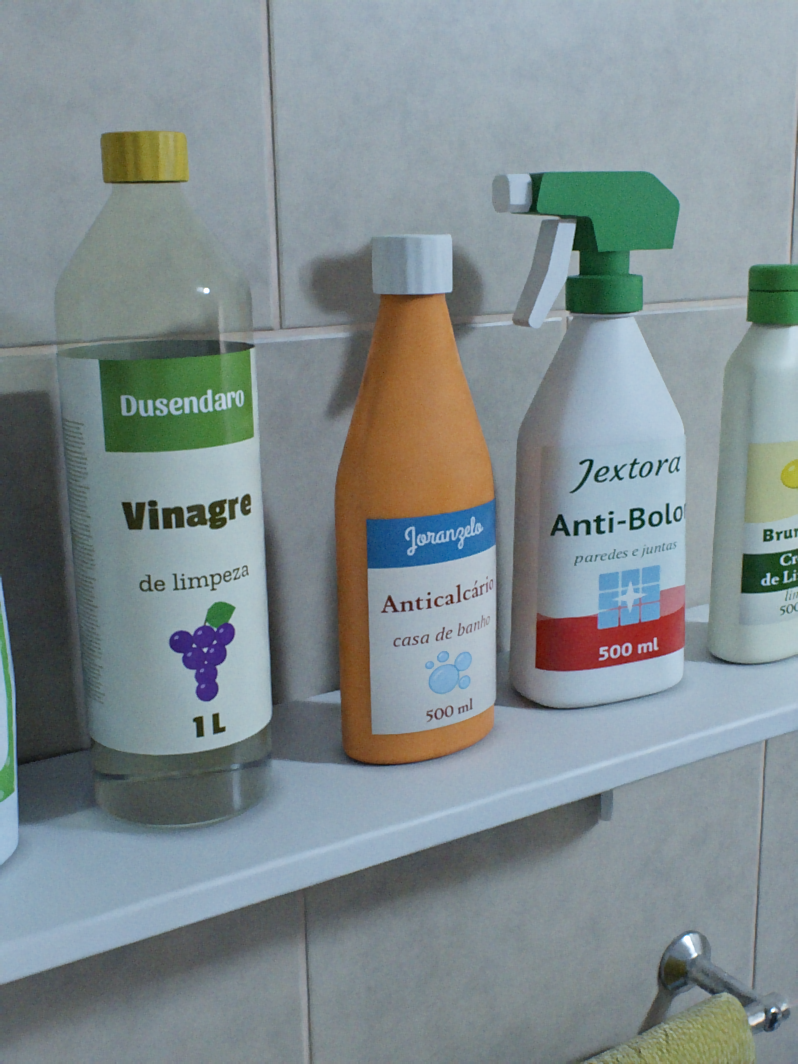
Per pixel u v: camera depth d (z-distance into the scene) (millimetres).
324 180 605
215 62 566
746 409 655
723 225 746
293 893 675
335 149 605
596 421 599
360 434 540
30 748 582
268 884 484
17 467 554
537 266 598
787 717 628
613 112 688
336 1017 706
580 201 583
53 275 546
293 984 686
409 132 624
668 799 815
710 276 748
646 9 686
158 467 472
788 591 680
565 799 558
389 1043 730
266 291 600
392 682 556
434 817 521
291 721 620
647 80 696
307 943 686
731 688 652
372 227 624
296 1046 695
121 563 482
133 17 544
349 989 707
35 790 550
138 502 475
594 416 599
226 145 576
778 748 864
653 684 640
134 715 497
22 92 526
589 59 673
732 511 670
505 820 542
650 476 614
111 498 477
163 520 477
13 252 536
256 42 575
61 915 450
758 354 652
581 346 603
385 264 533
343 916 695
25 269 540
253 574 507
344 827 511
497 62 643
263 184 589
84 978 619
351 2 595
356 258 622
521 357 687
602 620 619
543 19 653
